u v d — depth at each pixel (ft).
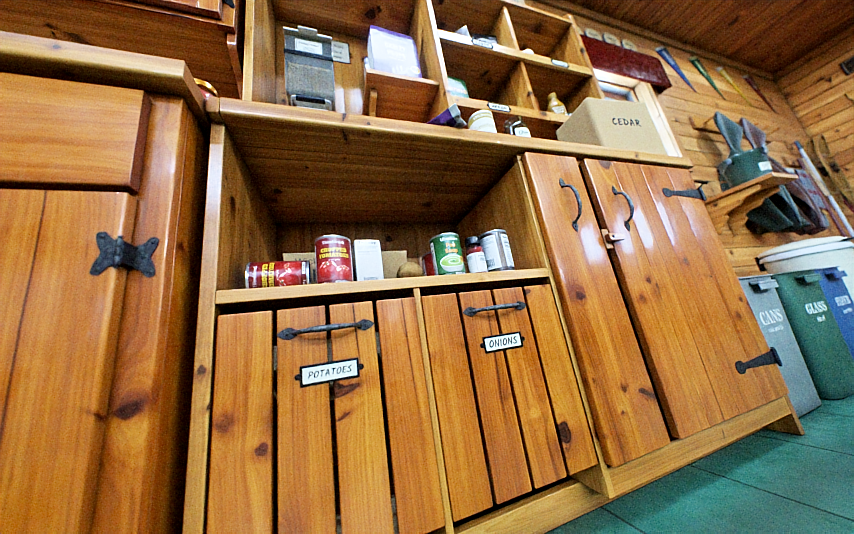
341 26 3.876
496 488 1.478
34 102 1.145
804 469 1.942
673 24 7.319
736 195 5.199
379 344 1.547
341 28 3.901
